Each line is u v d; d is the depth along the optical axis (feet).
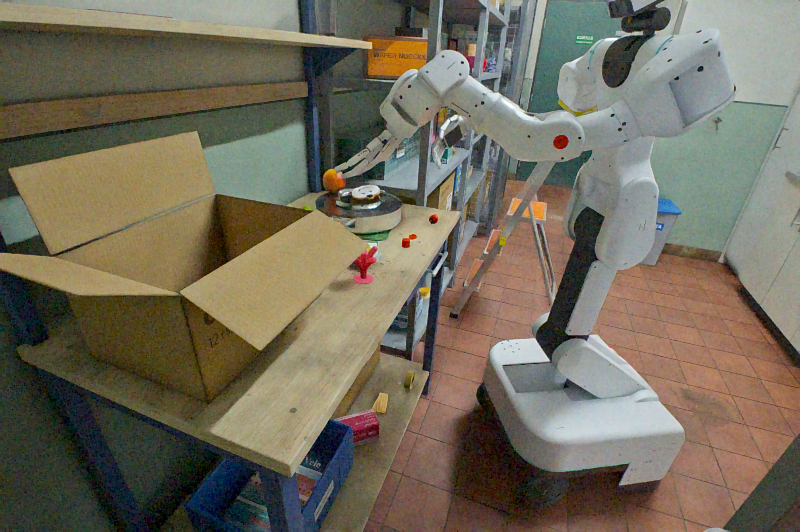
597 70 3.286
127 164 2.284
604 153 3.355
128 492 3.112
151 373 2.079
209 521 3.237
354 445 4.605
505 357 5.012
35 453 2.546
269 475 1.902
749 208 9.778
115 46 2.523
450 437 5.369
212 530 3.305
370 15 5.779
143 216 2.395
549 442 3.967
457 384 6.263
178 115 3.091
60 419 2.669
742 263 9.609
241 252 3.078
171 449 3.742
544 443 4.001
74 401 2.553
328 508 3.877
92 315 2.041
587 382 4.299
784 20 8.204
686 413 5.878
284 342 2.470
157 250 2.539
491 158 10.662
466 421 5.621
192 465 4.072
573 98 3.780
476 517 4.417
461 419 5.649
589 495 4.687
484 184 11.783
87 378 2.119
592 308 3.966
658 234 9.945
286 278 2.044
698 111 2.439
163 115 2.966
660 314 8.289
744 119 9.205
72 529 2.896
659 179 10.407
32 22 1.464
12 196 2.164
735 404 6.076
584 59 3.449
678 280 9.692
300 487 3.871
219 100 3.370
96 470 2.832
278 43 3.557
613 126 2.559
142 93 2.706
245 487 3.841
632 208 3.263
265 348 2.402
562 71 3.743
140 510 3.508
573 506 4.561
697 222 10.516
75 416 2.578
